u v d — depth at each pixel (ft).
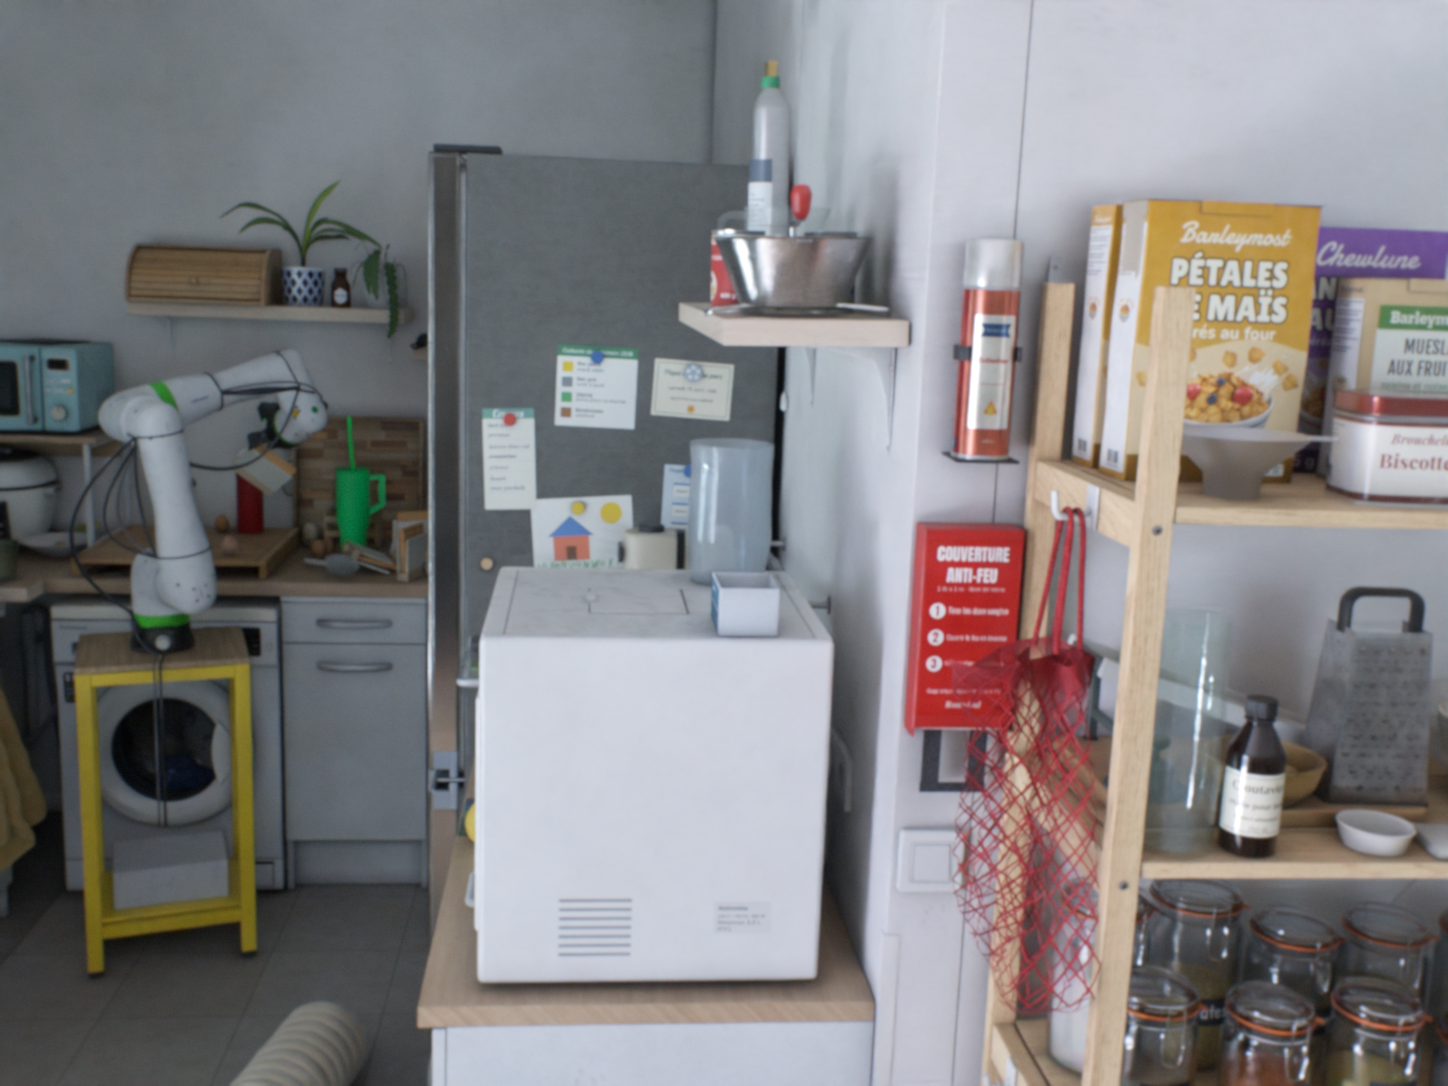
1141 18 5.195
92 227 14.152
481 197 8.471
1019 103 5.213
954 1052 5.929
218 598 13.184
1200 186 5.330
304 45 14.008
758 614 5.729
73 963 12.010
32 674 14.651
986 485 5.474
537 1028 5.806
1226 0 5.210
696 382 8.791
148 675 11.467
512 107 14.290
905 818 5.704
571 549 8.918
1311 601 5.684
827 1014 5.910
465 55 14.158
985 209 5.275
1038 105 5.221
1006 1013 5.777
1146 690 4.425
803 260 5.579
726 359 8.782
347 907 13.213
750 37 11.248
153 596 11.501
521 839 5.749
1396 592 4.920
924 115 5.379
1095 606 5.607
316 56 14.037
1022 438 5.452
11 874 12.765
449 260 8.525
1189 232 4.727
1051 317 5.254
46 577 12.760
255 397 12.105
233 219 14.255
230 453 14.684
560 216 8.532
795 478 8.439
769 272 5.625
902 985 5.842
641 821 5.780
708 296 8.700
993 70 5.183
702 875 5.848
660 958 5.901
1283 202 5.370
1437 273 5.139
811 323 5.461
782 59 9.361
